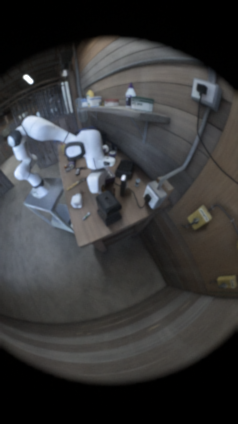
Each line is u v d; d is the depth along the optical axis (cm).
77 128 184.8
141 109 27.6
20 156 43.3
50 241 134.3
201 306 26.7
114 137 88.3
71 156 37.3
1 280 85.7
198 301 33.9
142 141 56.4
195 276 47.0
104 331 48.3
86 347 24.7
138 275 109.3
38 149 179.1
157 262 108.4
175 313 38.7
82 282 106.6
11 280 92.4
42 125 27.1
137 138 59.6
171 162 44.7
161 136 40.9
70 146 33.9
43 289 96.2
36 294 89.8
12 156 381.3
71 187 65.4
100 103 50.5
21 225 147.8
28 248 126.8
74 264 118.6
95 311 85.4
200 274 41.7
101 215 50.8
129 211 55.9
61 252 126.5
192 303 36.8
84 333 47.1
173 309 45.1
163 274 100.3
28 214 159.4
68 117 150.6
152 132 44.7
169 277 87.1
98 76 36.4
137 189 63.6
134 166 75.9
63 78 56.9
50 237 137.4
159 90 19.9
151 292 95.6
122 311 82.3
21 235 137.7
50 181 92.6
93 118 108.2
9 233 138.6
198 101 9.6
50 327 53.9
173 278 79.0
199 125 18.7
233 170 13.9
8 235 136.3
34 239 135.1
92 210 57.1
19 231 141.5
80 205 56.1
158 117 27.6
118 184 65.1
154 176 64.0
